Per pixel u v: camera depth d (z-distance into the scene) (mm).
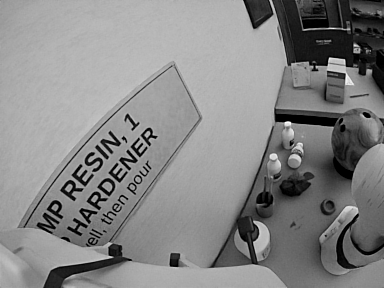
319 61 1714
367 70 584
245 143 482
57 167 122
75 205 136
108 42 148
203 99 297
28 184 98
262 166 614
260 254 262
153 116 211
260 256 287
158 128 220
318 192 423
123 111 176
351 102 524
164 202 248
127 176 189
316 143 554
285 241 373
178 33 228
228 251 432
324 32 1368
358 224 147
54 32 97
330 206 366
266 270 78
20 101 87
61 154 127
